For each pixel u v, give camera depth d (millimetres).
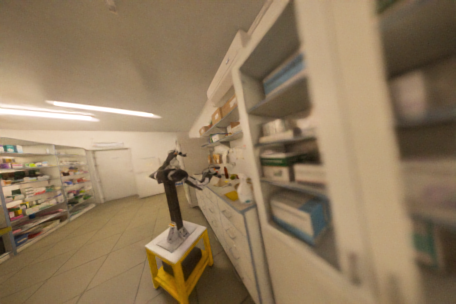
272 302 623
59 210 1860
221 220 904
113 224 1703
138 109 1932
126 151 3163
